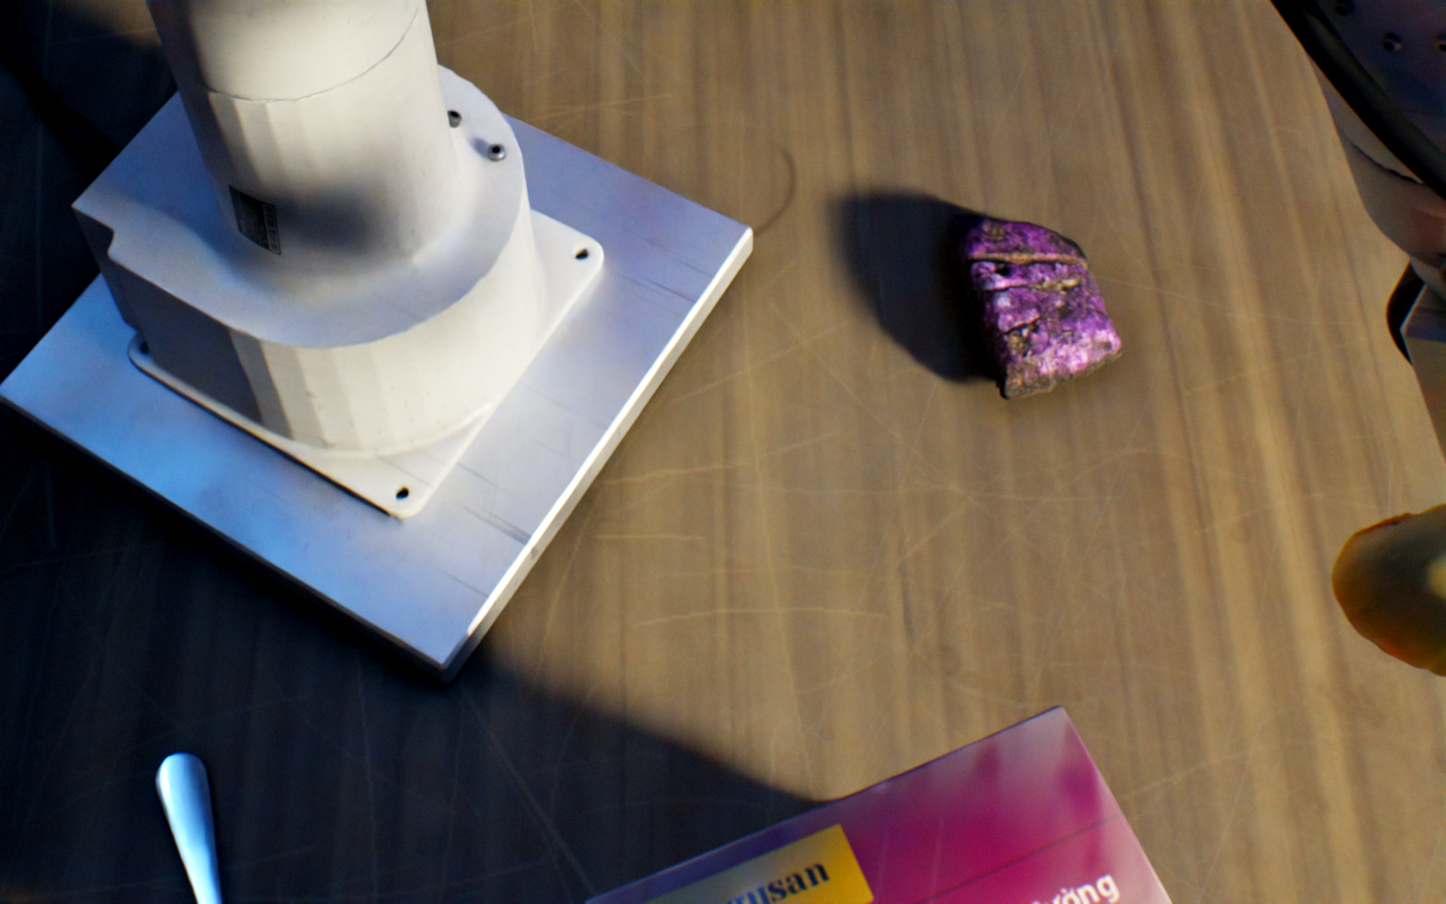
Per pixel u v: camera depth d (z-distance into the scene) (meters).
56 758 0.641
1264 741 0.613
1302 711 0.618
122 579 0.683
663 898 0.455
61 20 0.856
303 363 0.641
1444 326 0.323
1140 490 0.675
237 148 0.595
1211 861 0.590
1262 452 0.680
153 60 0.837
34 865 0.617
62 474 0.711
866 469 0.689
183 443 0.699
